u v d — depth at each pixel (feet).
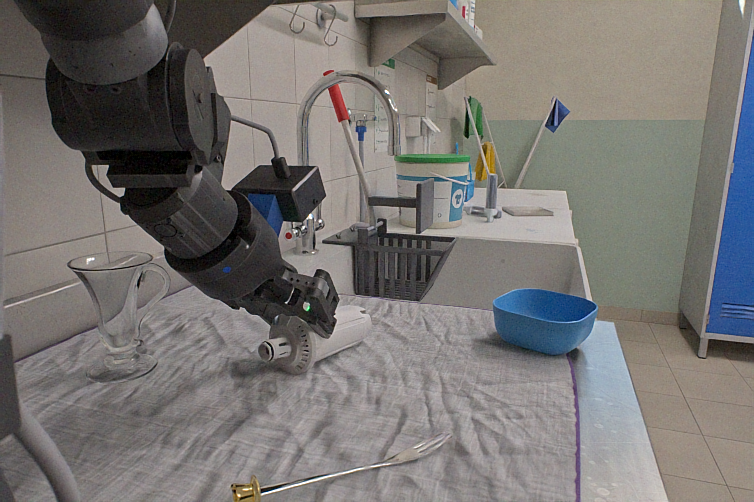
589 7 9.376
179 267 1.225
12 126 1.749
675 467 5.855
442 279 4.166
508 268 3.986
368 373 1.651
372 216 3.896
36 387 1.556
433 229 4.908
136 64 0.811
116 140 0.917
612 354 1.802
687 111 9.253
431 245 4.149
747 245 7.994
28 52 1.782
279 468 1.187
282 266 1.351
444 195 4.823
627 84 9.455
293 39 3.540
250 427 1.344
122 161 1.007
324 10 3.553
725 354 8.801
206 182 1.126
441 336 1.945
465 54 7.425
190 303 2.309
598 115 9.717
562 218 5.525
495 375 1.640
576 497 1.096
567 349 1.723
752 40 7.414
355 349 1.831
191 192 1.091
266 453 1.241
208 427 1.349
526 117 10.123
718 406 7.146
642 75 9.349
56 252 1.944
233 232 1.271
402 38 4.821
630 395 1.525
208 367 1.691
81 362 1.726
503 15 9.852
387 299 2.364
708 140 8.905
